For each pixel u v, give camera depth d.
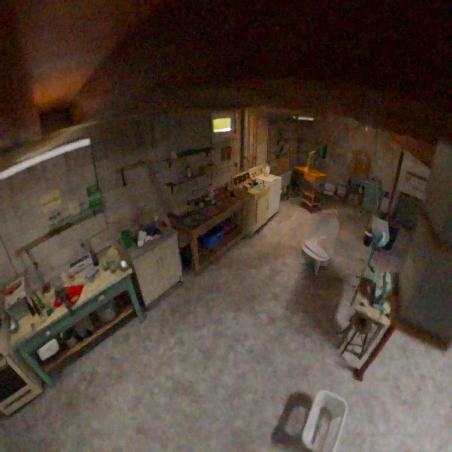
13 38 0.158
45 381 1.510
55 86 0.771
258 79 0.291
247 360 2.290
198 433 1.575
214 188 4.282
